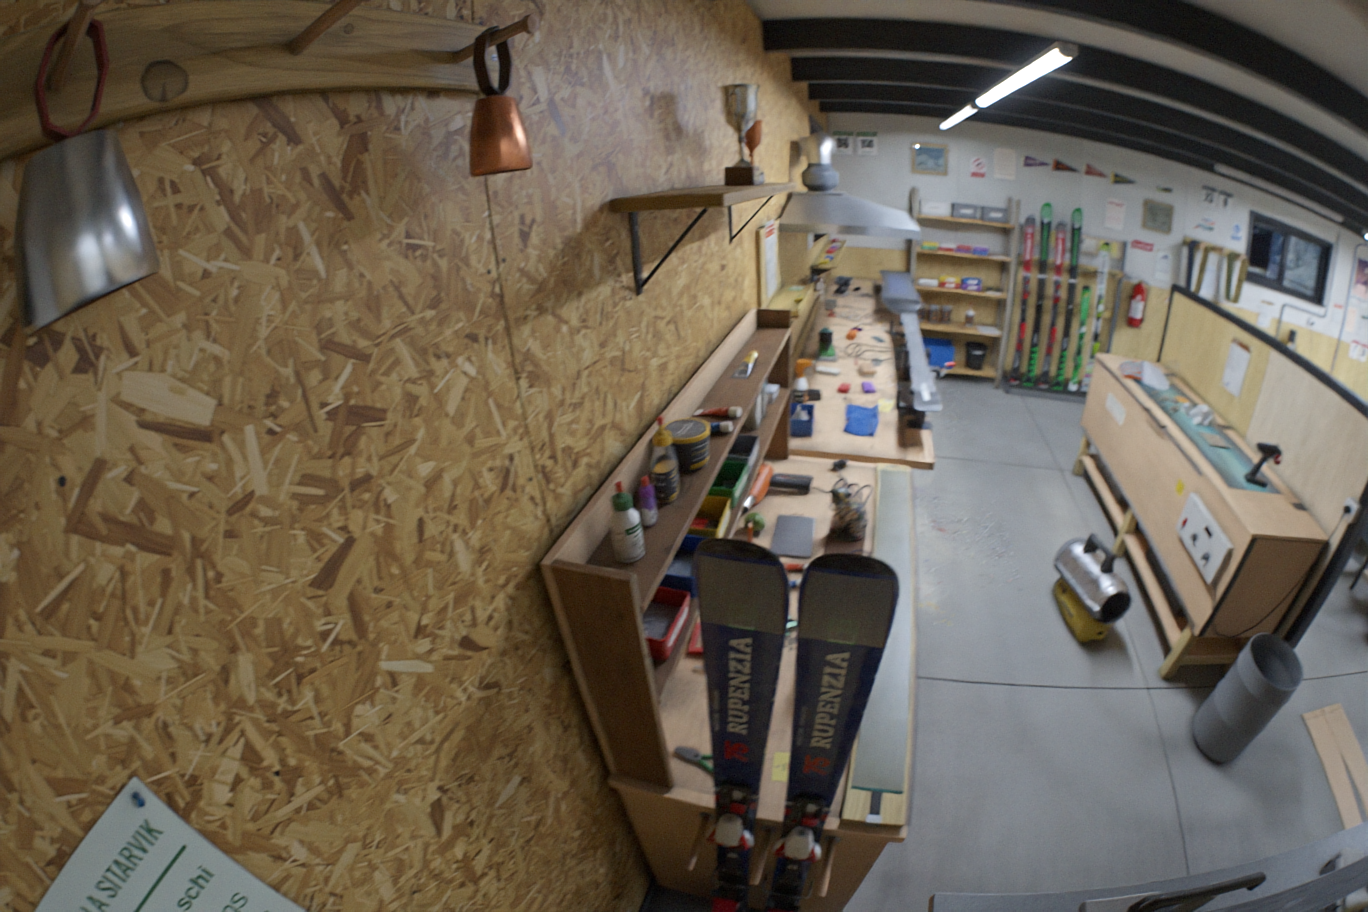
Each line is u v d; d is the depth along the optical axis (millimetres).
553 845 806
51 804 106
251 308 298
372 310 418
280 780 320
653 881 1407
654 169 967
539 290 675
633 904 1257
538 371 699
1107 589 2002
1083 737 1728
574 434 813
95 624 182
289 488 353
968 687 2073
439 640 545
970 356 4868
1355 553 2096
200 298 254
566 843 855
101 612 188
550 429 745
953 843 1475
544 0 534
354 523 425
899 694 1100
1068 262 4237
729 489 1258
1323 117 808
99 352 184
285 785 324
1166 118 1807
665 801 960
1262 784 1194
